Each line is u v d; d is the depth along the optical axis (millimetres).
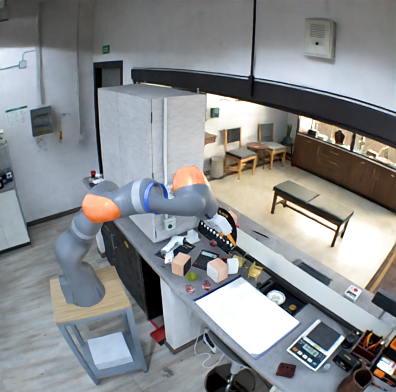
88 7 2862
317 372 995
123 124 1775
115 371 1726
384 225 3908
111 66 2784
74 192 3879
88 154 3805
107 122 2025
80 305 1397
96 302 1436
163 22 1826
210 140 4740
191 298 1459
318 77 1059
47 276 2741
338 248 3422
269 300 1440
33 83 2888
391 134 850
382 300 1123
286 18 1070
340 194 4877
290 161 6293
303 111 1157
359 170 4682
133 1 2095
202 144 1782
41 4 2414
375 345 962
